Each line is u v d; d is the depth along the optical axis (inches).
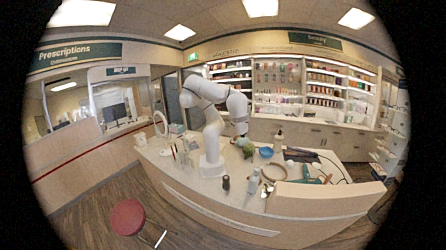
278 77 64.32
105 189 36.55
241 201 13.80
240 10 41.54
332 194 5.50
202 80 15.33
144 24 40.43
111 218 10.53
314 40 38.36
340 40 24.12
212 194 15.70
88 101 95.02
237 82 81.96
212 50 82.25
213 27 64.61
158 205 38.81
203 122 158.94
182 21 50.39
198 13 44.01
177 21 49.27
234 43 71.23
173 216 34.21
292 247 10.96
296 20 36.91
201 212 20.87
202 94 15.62
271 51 52.48
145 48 59.41
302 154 21.32
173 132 43.03
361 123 30.83
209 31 71.02
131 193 41.81
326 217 5.46
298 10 26.20
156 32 56.00
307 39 41.29
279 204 9.14
